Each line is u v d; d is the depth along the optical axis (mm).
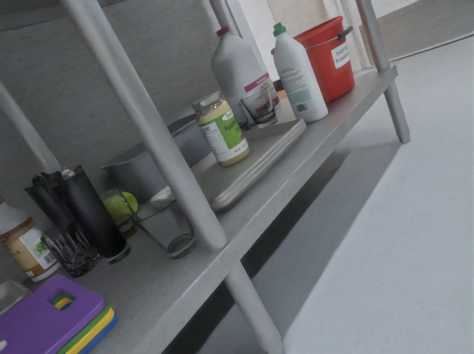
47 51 886
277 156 690
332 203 946
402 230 727
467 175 793
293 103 862
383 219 788
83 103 938
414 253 656
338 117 798
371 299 607
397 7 1900
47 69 883
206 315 769
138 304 470
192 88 1201
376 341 534
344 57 926
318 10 2368
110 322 445
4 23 766
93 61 966
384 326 550
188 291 449
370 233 765
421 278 599
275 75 2863
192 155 896
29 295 615
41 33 880
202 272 468
